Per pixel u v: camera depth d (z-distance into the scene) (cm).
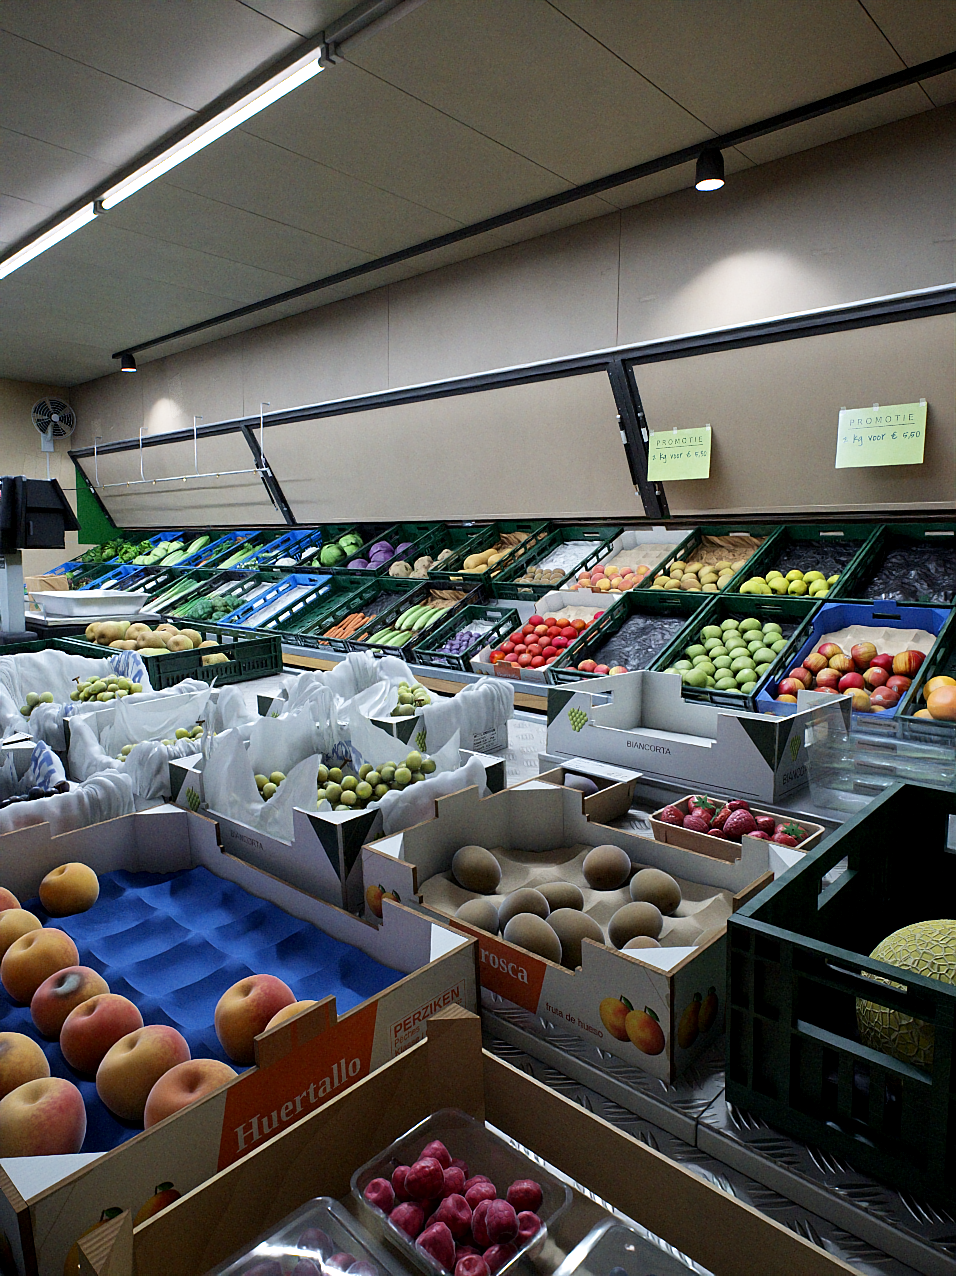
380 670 180.2
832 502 330.2
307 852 99.1
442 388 422.6
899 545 323.2
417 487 483.2
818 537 344.0
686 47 234.4
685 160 295.7
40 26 228.6
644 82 252.2
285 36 231.7
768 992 60.7
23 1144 58.9
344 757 132.2
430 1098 65.3
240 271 430.2
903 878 89.6
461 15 221.6
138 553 689.5
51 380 723.0
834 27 224.7
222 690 164.6
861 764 106.6
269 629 438.9
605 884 96.7
